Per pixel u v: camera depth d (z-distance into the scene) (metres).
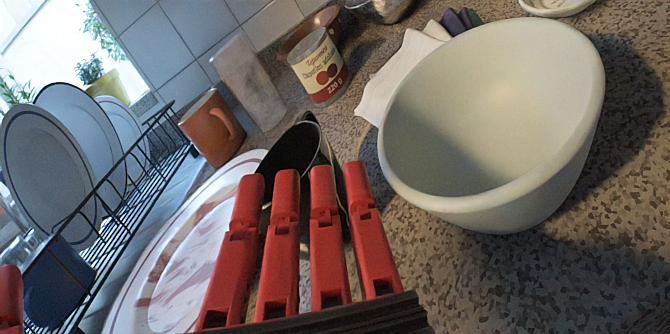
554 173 0.119
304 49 0.494
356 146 0.333
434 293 0.172
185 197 0.485
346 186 0.159
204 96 0.549
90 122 0.522
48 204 0.475
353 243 0.130
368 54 0.514
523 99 0.228
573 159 0.122
